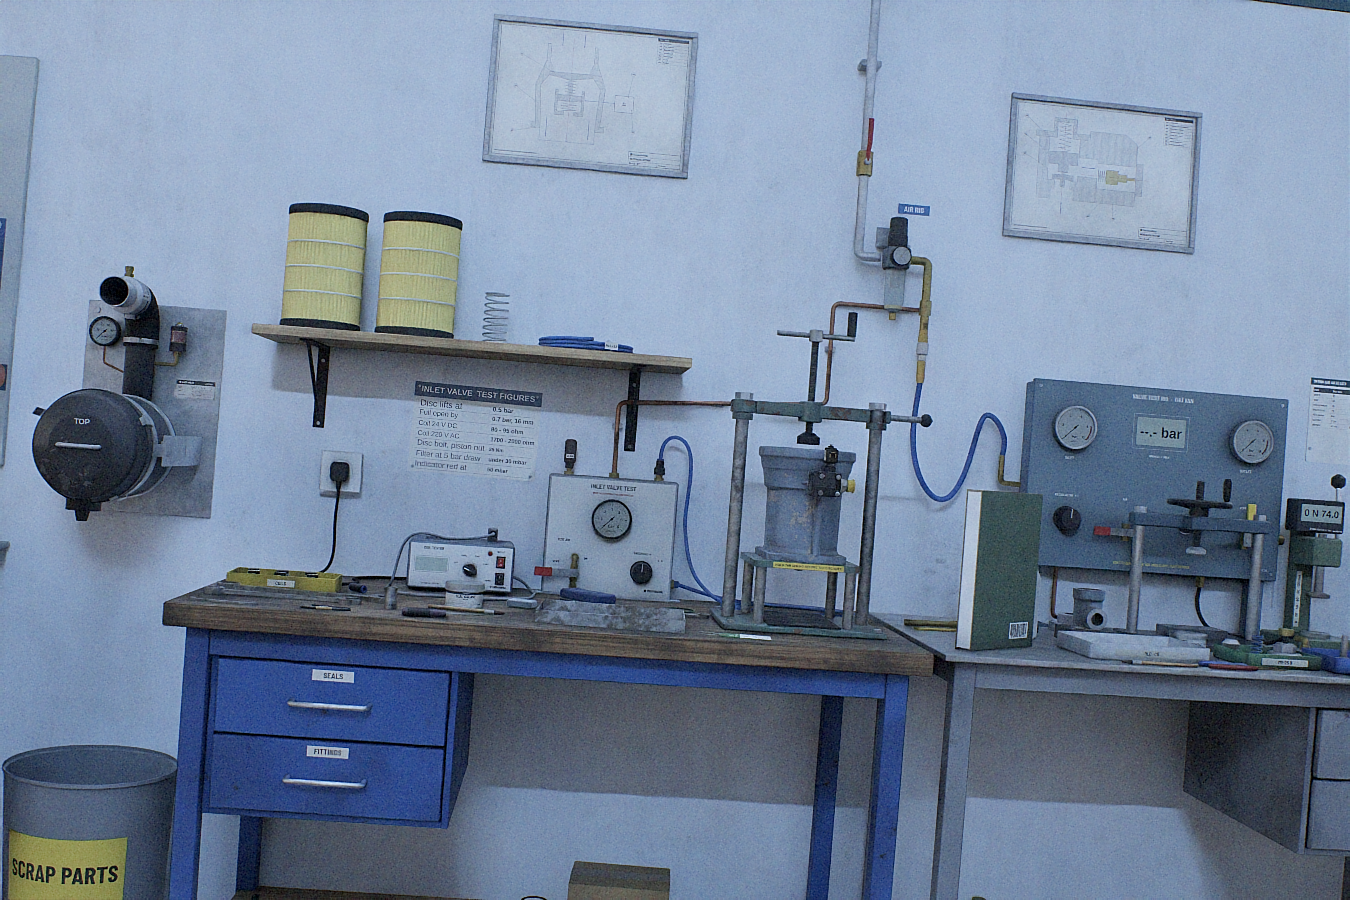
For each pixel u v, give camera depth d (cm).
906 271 292.4
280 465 282.9
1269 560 289.9
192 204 281.9
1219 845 296.7
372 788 227.1
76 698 279.7
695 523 288.9
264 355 282.8
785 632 241.8
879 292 291.9
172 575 281.3
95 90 280.6
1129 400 287.9
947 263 293.0
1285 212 298.4
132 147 281.1
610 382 287.8
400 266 266.1
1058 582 294.4
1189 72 297.0
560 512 278.7
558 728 286.7
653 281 288.5
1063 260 294.8
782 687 232.0
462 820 285.2
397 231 266.5
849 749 291.0
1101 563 287.3
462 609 238.6
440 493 285.2
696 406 289.1
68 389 279.9
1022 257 294.2
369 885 283.8
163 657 281.0
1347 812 239.5
